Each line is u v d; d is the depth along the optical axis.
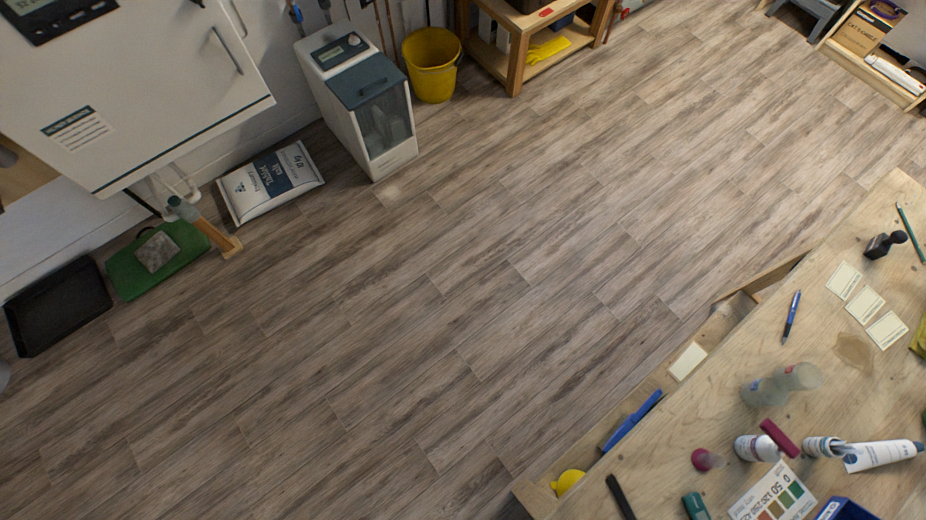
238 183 1.897
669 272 1.816
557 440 1.554
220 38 1.088
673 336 1.705
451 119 2.154
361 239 1.886
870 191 0.994
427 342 1.702
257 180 1.897
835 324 0.849
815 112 2.173
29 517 1.447
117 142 1.149
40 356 1.680
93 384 1.637
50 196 1.578
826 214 1.928
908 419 0.773
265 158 1.947
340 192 1.984
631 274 1.814
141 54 1.027
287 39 1.738
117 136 1.137
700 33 2.406
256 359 1.677
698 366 0.836
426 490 1.491
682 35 2.399
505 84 2.196
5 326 1.731
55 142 1.044
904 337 0.836
